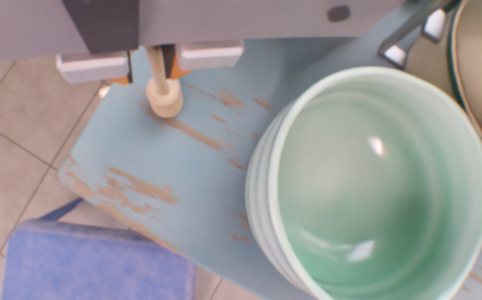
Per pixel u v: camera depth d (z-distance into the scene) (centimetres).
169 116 20.0
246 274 19.0
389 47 21.2
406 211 18.6
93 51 7.2
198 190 19.6
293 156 19.3
